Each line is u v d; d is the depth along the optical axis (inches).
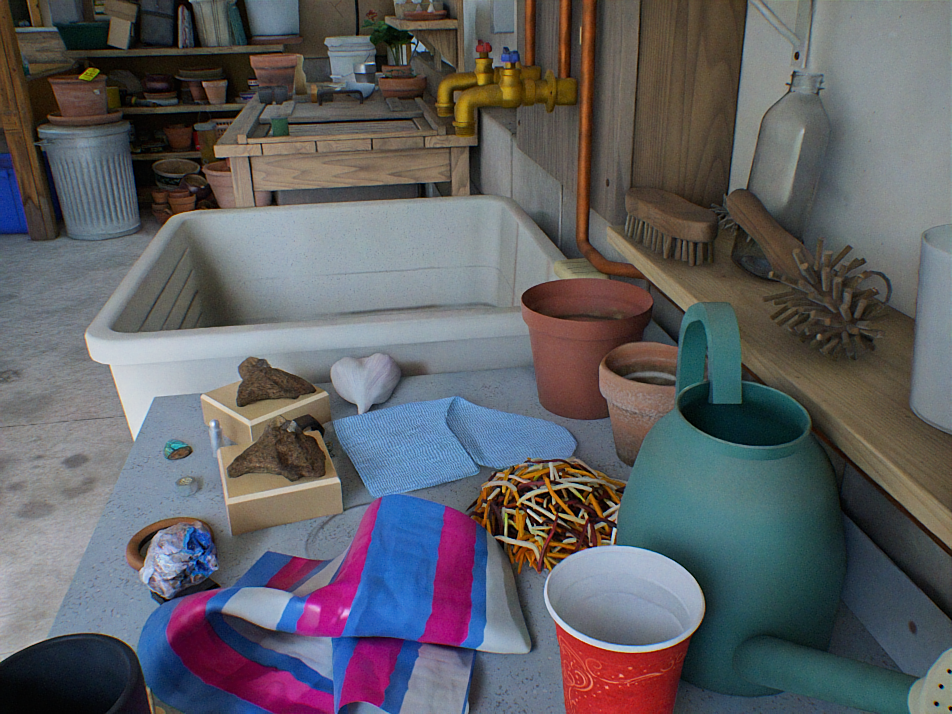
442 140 79.40
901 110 25.78
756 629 18.53
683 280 29.56
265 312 58.76
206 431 32.59
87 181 175.59
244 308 58.45
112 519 27.18
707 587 18.63
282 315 59.01
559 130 45.25
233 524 26.02
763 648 17.37
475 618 20.93
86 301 143.70
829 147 29.76
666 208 32.06
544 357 32.25
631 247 33.64
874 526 22.11
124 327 39.05
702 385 21.46
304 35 218.67
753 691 19.30
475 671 20.76
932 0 24.07
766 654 16.99
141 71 215.94
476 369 38.83
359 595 20.31
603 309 34.97
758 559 18.22
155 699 20.14
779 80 32.79
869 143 27.48
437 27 81.92
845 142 28.79
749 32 34.87
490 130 75.32
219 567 24.77
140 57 214.65
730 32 35.02
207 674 20.67
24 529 81.76
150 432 32.61
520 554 24.46
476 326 37.24
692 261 30.82
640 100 35.56
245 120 91.89
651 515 19.77
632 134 35.84
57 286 151.63
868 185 27.70
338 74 207.11
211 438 30.32
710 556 18.55
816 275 23.72
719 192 37.69
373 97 110.09
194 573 23.00
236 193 79.25
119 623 22.63
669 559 17.69
